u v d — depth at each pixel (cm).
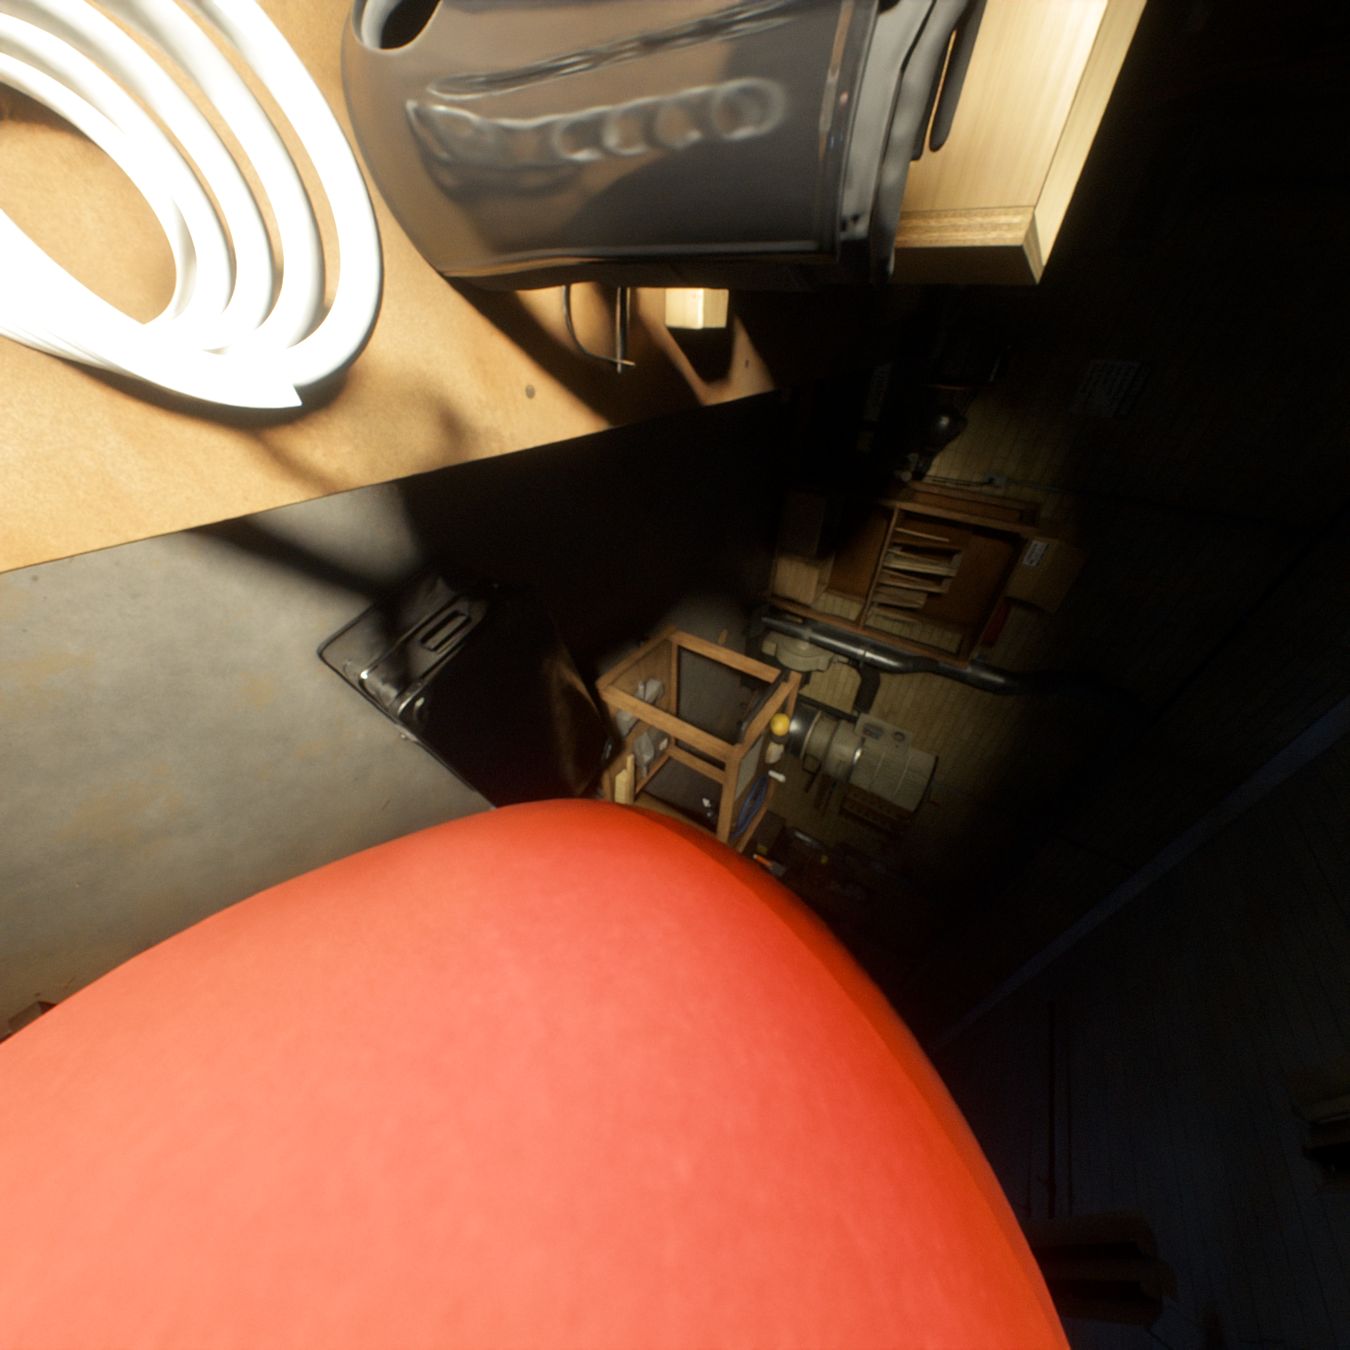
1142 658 277.6
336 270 21.1
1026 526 234.4
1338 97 165.6
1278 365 200.3
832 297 67.5
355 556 106.3
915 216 31.8
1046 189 55.0
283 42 9.7
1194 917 286.4
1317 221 179.3
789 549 314.5
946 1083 529.7
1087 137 51.6
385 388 24.4
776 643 362.3
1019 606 299.9
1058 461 254.9
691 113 13.9
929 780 339.8
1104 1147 282.0
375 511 106.5
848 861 515.3
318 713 111.6
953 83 15.5
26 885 80.5
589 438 153.5
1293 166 176.5
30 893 81.3
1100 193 178.1
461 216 20.2
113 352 9.3
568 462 149.5
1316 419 201.7
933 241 31.9
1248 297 196.1
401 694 92.0
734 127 13.6
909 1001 582.3
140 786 88.7
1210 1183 216.1
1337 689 238.8
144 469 18.4
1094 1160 285.4
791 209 14.5
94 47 11.1
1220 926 266.4
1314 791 244.1
